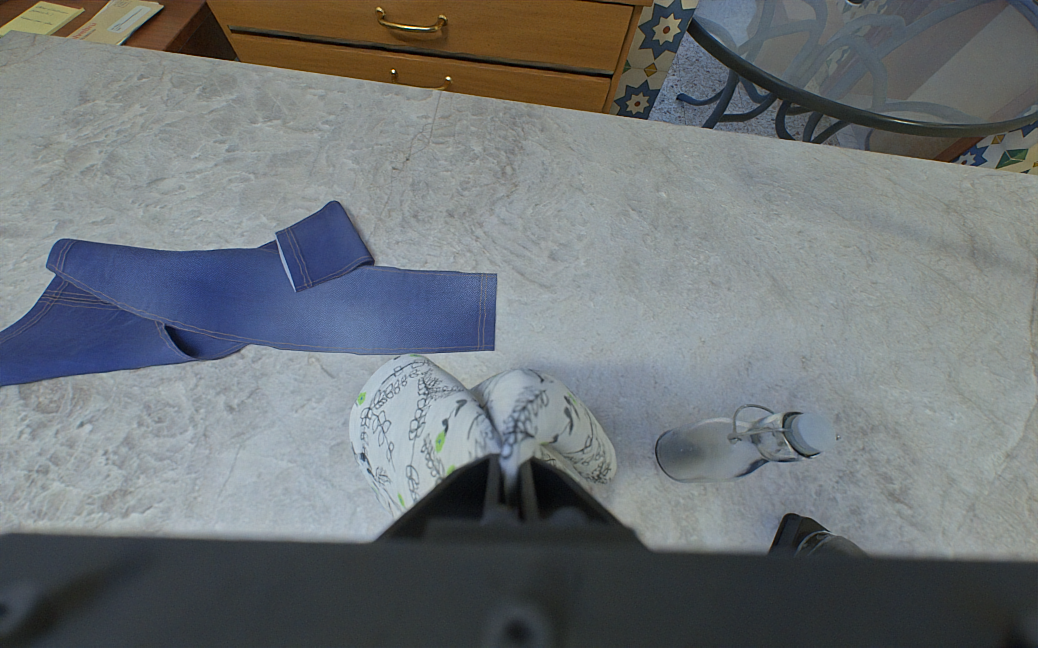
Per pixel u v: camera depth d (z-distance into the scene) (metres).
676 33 0.951
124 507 0.364
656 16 0.924
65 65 0.633
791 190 0.576
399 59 0.820
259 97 0.618
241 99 0.614
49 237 0.489
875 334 0.476
